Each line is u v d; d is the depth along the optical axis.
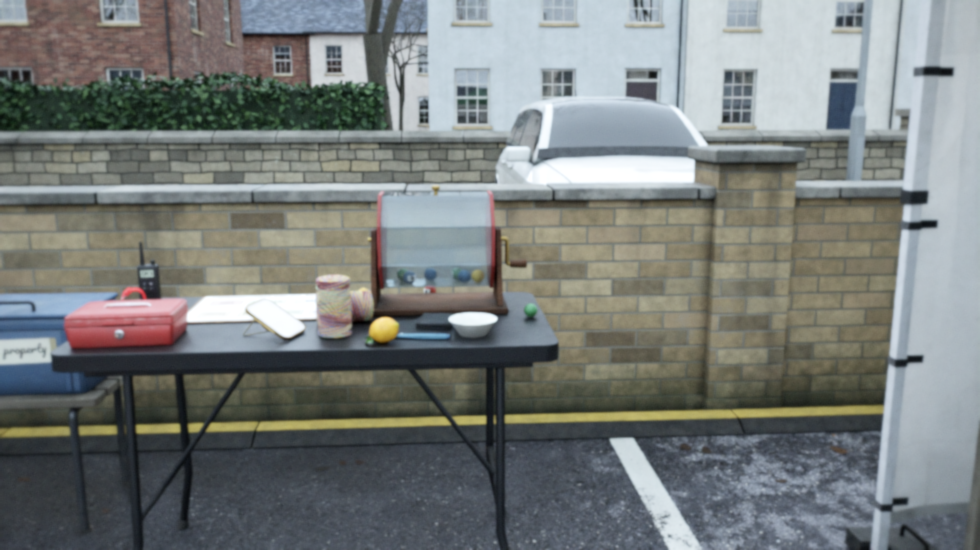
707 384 3.454
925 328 2.229
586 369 3.457
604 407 3.496
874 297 3.484
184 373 1.960
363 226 3.274
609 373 3.467
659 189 3.299
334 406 3.411
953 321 2.245
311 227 3.260
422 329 2.093
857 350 3.526
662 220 3.354
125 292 2.198
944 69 2.085
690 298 3.428
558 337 3.421
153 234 3.222
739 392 3.465
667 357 3.472
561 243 3.343
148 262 3.242
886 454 2.250
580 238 3.345
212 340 1.992
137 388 3.338
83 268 3.229
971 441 2.316
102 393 2.481
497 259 2.281
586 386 3.472
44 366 2.437
